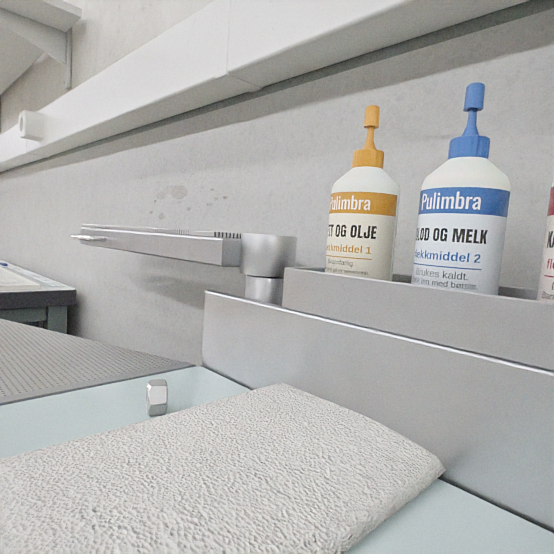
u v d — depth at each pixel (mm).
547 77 319
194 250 449
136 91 682
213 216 637
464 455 239
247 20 478
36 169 1331
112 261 913
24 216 1450
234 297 392
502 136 343
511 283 340
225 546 163
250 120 570
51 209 1225
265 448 239
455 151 275
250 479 209
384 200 314
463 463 239
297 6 422
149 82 650
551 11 317
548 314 210
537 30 323
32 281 1013
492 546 193
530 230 329
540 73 322
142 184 804
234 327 391
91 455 215
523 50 331
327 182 475
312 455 237
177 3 701
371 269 317
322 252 482
